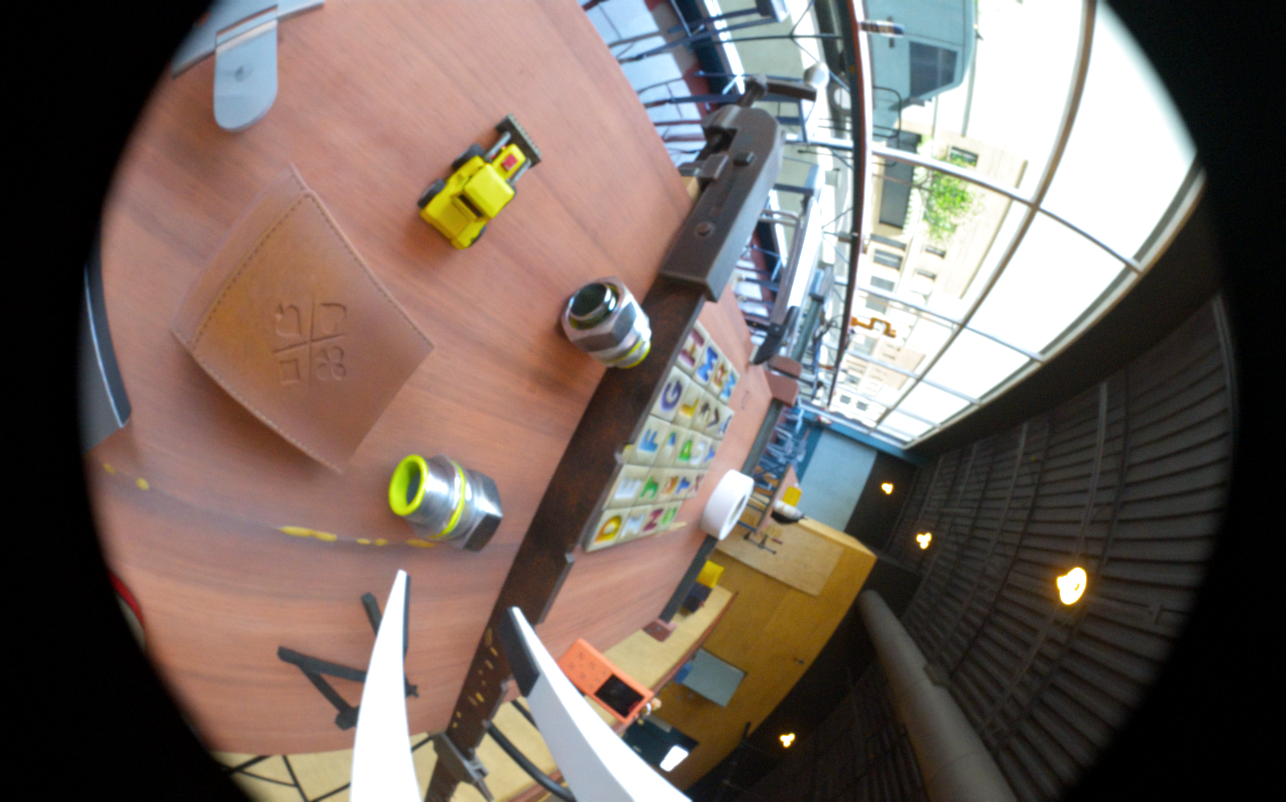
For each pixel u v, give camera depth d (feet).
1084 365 4.473
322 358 0.264
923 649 8.746
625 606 1.700
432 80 0.283
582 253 0.676
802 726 12.251
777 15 2.420
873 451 25.374
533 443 0.747
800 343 2.853
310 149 0.194
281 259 0.185
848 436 26.348
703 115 5.798
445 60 0.277
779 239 10.053
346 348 0.290
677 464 1.434
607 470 0.773
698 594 12.950
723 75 4.787
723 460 2.149
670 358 0.804
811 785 5.491
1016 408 8.912
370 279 0.292
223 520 0.165
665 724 18.446
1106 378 3.790
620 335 0.637
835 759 7.474
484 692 0.678
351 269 0.266
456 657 0.681
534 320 0.640
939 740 2.346
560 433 0.814
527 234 0.552
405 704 0.505
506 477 0.705
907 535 19.033
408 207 0.359
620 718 1.008
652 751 20.199
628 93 0.576
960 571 9.800
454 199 0.363
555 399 0.763
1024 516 6.822
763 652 15.601
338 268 0.252
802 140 4.667
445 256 0.442
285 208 0.167
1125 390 2.728
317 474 0.335
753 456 2.713
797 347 2.848
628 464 1.092
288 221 0.176
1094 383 4.391
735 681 14.714
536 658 0.217
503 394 0.635
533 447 0.751
